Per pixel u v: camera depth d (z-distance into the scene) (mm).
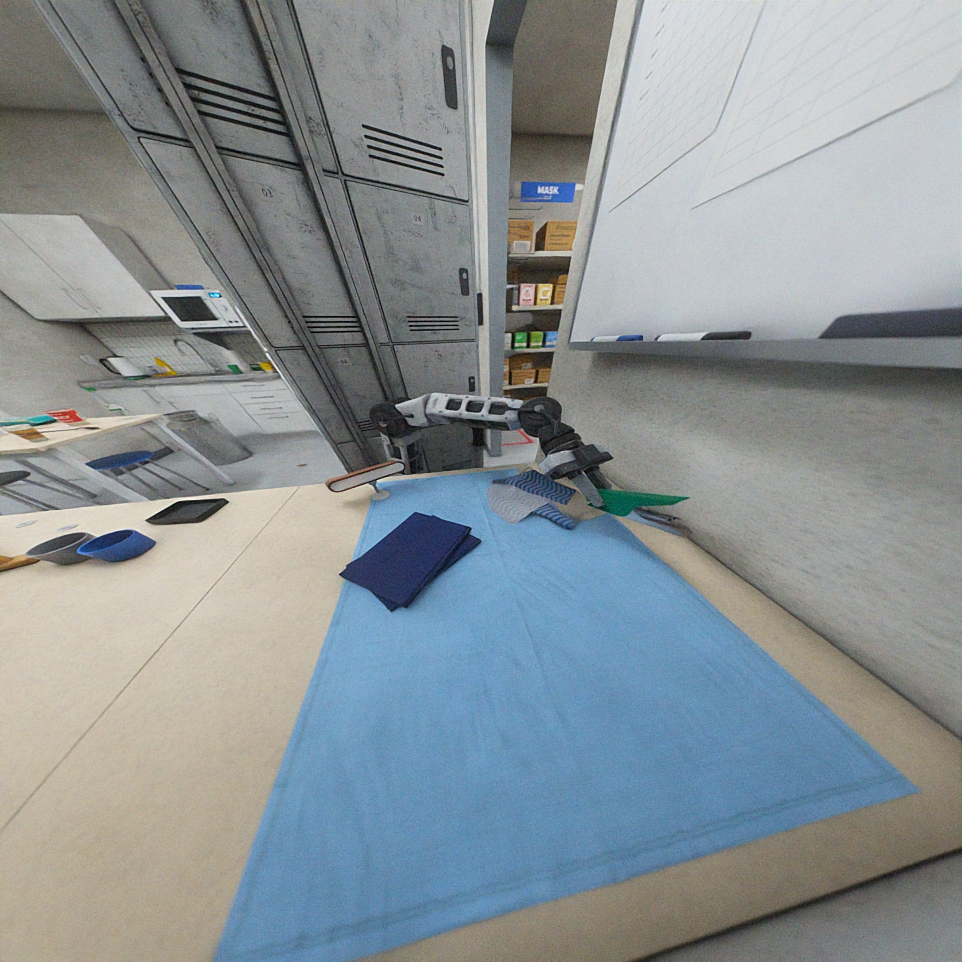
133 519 523
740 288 279
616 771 195
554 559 384
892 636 230
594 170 461
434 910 150
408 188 457
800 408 260
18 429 1021
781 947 132
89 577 389
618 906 150
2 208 1612
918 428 198
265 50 306
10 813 189
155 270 1910
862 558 239
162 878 163
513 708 231
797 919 143
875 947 125
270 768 204
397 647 282
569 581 349
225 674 265
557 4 1045
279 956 141
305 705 239
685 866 160
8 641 305
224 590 358
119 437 2180
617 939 142
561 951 139
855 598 248
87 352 2084
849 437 232
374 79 367
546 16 1082
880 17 175
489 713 229
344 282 489
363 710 234
